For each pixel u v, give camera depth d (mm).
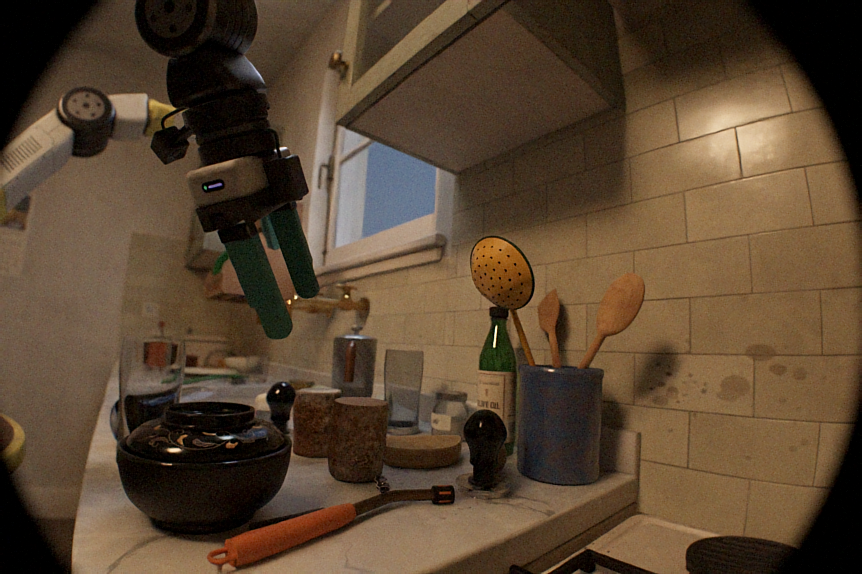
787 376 394
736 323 445
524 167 733
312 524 301
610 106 589
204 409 367
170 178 2189
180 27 242
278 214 380
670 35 529
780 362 402
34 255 1736
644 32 562
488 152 768
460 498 416
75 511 1749
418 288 948
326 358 1297
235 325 2303
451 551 300
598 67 533
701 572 256
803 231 393
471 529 341
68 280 1842
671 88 527
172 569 236
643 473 509
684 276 499
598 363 582
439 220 920
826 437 350
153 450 274
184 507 267
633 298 445
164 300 2146
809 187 388
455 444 547
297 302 993
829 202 369
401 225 1150
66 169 1837
